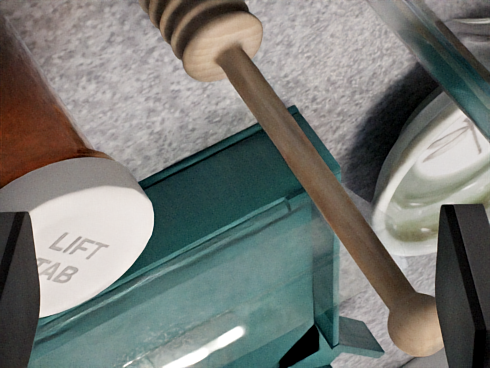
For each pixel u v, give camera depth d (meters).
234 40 0.278
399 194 0.419
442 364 0.579
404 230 0.426
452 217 0.204
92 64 0.302
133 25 0.298
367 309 0.511
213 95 0.338
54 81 0.299
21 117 0.303
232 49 0.277
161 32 0.284
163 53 0.313
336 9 0.337
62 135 0.317
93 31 0.293
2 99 0.294
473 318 0.181
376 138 0.404
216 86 0.335
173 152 0.349
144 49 0.307
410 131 0.381
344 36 0.349
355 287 0.487
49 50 0.290
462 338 0.191
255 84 0.271
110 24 0.294
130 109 0.323
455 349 0.198
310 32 0.339
